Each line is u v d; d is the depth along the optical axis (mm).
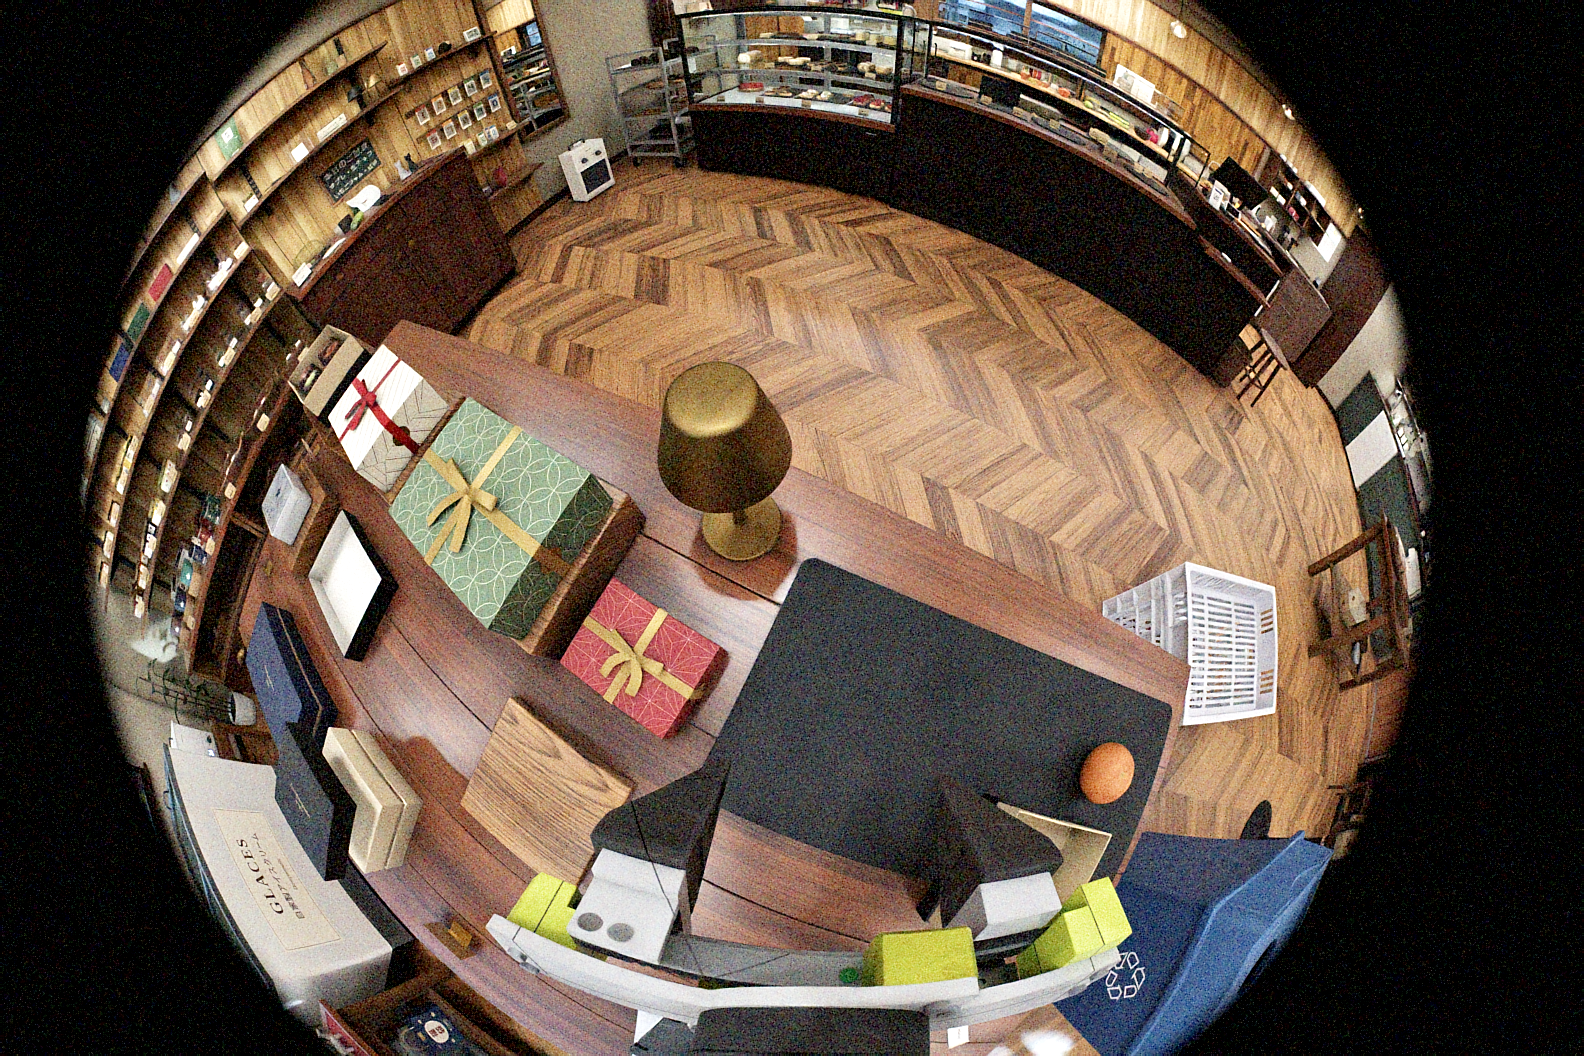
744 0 1015
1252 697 591
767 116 1653
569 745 344
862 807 323
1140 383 1399
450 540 323
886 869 296
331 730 291
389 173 1082
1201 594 750
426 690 382
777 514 429
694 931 282
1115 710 324
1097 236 1333
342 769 273
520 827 309
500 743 343
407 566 443
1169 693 320
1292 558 978
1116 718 320
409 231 1144
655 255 1798
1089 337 1502
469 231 1438
